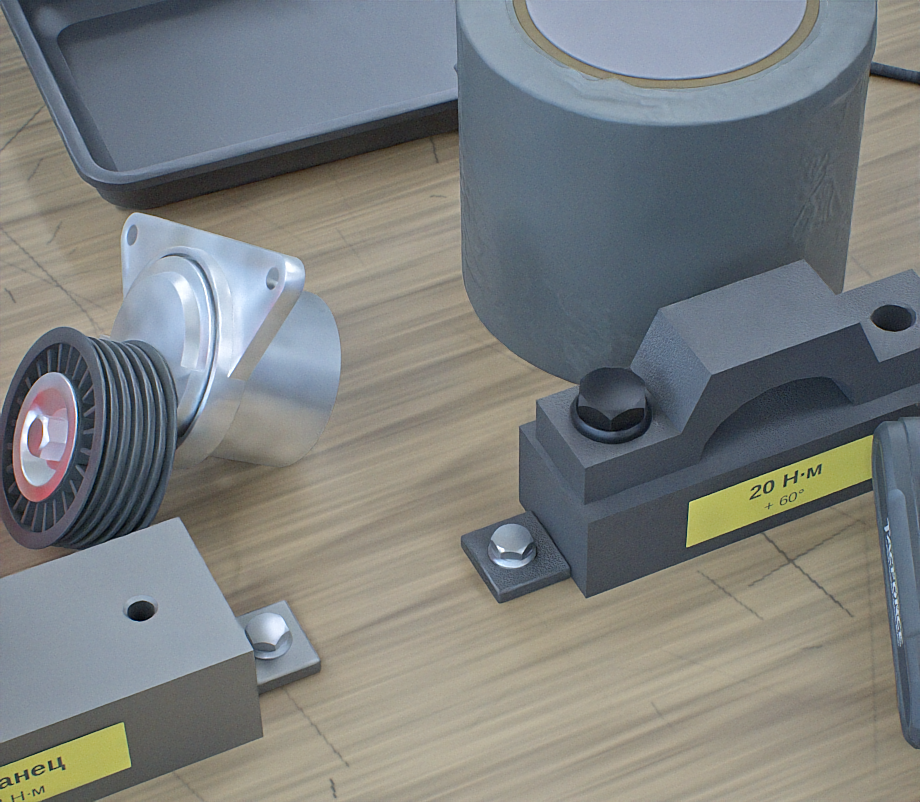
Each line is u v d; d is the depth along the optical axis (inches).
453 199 31.82
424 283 30.75
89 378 26.61
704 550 27.64
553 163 27.35
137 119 32.84
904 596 25.80
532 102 26.97
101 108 33.00
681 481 26.81
